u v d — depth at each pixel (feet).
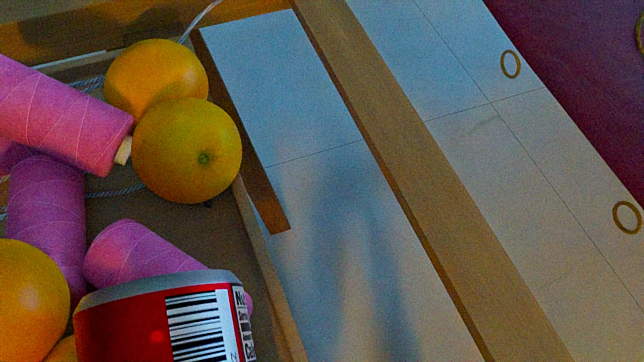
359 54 1.323
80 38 1.368
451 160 3.566
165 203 1.135
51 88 0.974
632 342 2.905
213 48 4.087
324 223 3.260
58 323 0.770
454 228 1.054
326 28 1.373
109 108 1.022
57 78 1.300
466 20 4.385
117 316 0.602
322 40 1.346
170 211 1.125
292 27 4.255
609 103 1.234
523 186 3.468
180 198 1.007
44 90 0.964
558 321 2.960
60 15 1.296
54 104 0.963
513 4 1.407
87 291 1.019
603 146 1.187
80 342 0.626
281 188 3.391
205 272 0.657
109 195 1.135
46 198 0.977
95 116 0.990
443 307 2.985
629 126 1.198
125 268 0.906
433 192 1.100
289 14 4.343
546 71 1.302
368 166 3.513
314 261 3.115
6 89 0.935
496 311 0.960
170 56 1.105
